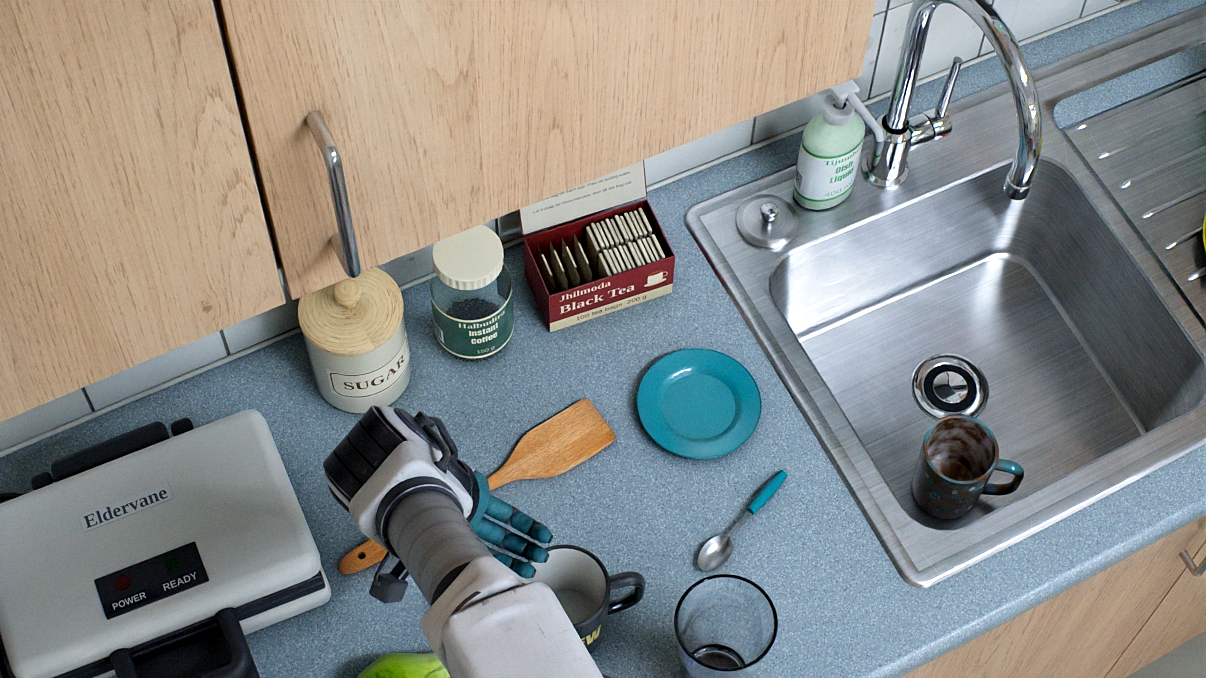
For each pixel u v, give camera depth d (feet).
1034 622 6.038
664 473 5.701
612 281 5.838
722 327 5.977
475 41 3.468
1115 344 6.419
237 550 5.150
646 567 5.535
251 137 3.405
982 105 6.464
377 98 3.470
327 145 3.370
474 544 3.803
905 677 5.767
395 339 5.548
